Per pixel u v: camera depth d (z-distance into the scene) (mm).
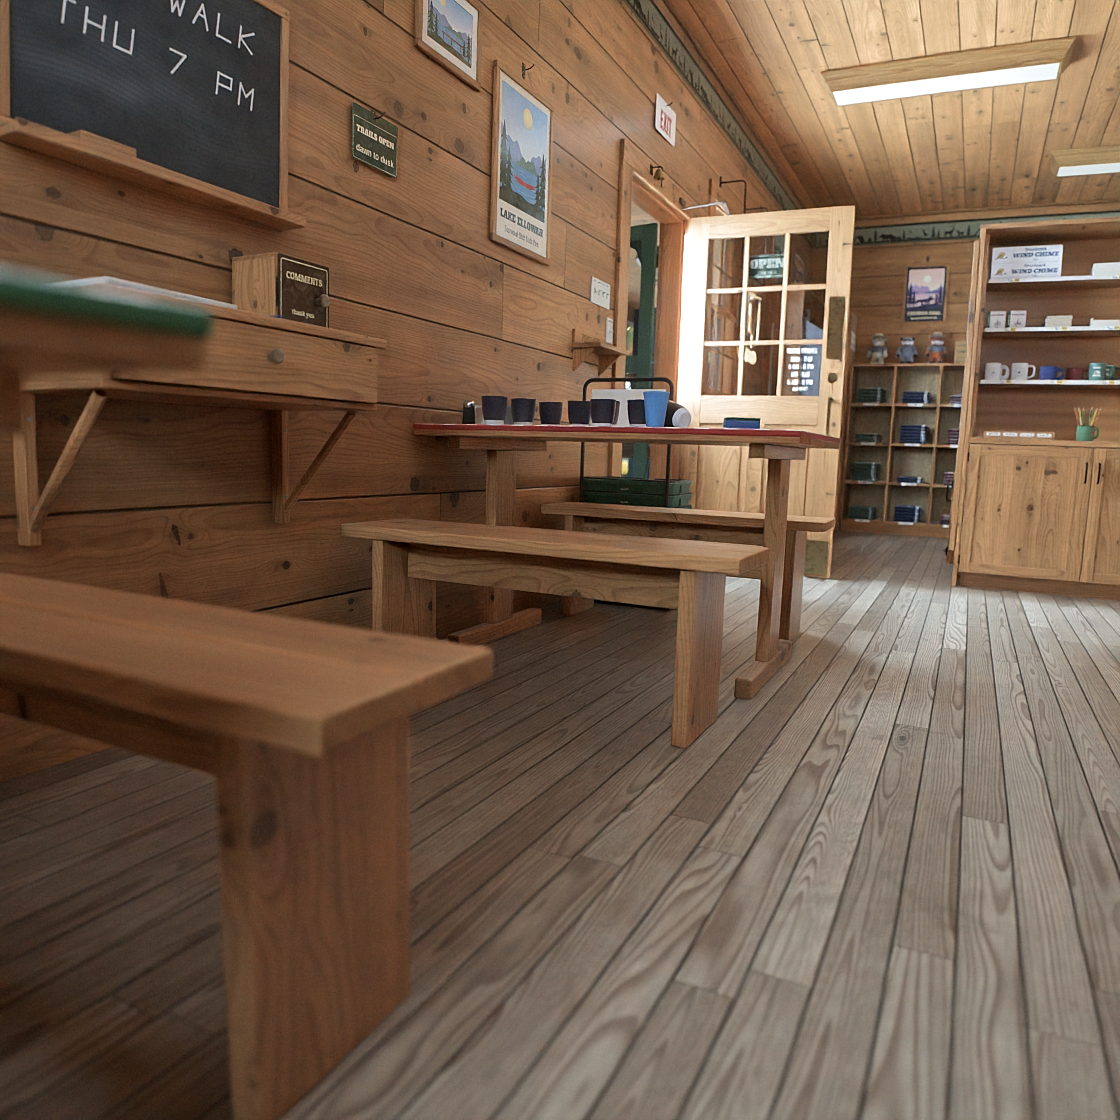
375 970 916
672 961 1074
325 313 1991
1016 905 1225
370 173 2323
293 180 2069
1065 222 4061
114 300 409
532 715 2079
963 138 5809
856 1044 921
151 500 1793
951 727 2071
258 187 1957
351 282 2298
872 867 1339
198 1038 896
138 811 1454
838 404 4471
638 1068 879
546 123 3164
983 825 1504
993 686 2468
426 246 2588
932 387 7736
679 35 4393
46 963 1011
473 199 2795
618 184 3849
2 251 1458
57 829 1370
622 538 2098
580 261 3566
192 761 902
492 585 2193
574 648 2806
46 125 1491
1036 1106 826
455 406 2815
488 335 2960
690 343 4777
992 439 4327
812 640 3040
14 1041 871
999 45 4454
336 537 2342
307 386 1742
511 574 2162
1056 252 4208
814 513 4590
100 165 1568
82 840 1337
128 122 1638
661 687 2365
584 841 1408
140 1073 839
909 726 2072
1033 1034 937
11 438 1508
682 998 999
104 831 1372
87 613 998
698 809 1550
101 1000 949
